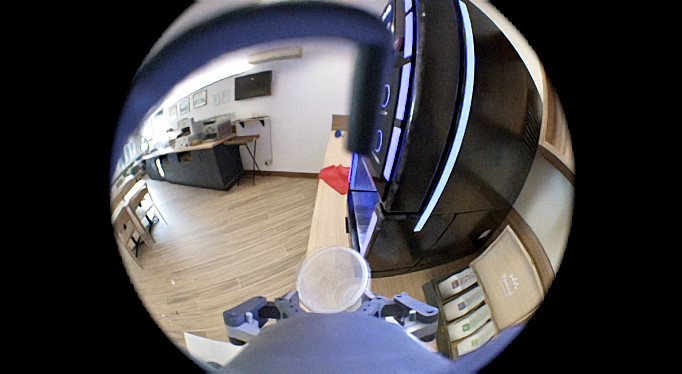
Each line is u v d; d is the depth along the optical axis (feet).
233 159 6.752
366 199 1.895
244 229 4.629
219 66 4.172
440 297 0.854
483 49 0.182
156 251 1.701
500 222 0.893
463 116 0.379
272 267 3.604
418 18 0.202
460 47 0.237
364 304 0.259
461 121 0.391
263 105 6.048
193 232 3.636
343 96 6.119
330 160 3.473
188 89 4.209
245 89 5.253
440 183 0.544
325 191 2.327
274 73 5.190
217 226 4.364
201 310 1.398
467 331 0.345
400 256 0.884
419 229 0.713
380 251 0.817
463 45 0.216
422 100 0.371
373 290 1.030
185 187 5.938
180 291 1.385
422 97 0.366
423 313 0.172
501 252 0.640
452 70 0.293
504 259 0.569
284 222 5.329
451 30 0.187
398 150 0.518
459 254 1.090
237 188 6.823
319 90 5.908
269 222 5.197
